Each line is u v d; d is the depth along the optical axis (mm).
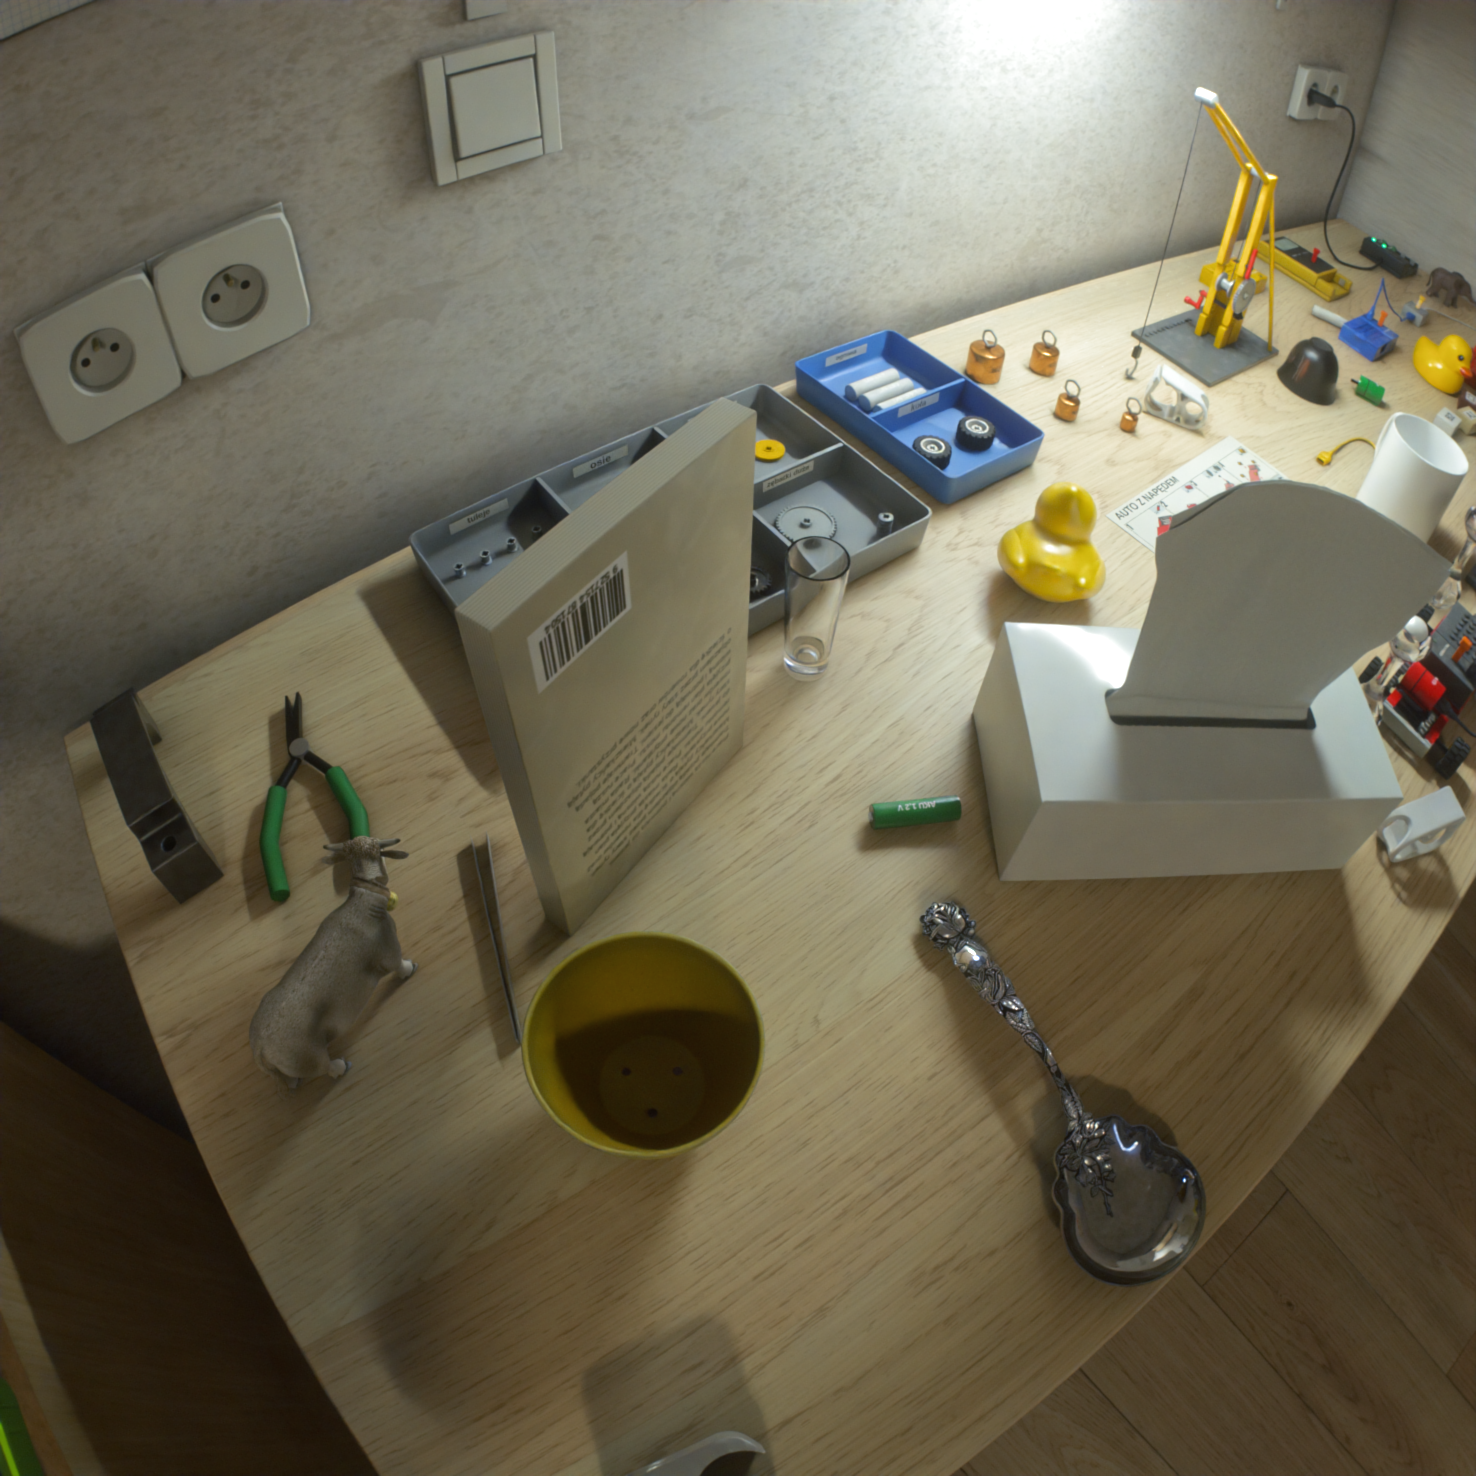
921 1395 364
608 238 611
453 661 608
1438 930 493
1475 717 593
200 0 335
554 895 467
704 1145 438
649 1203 421
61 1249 534
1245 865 513
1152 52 750
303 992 406
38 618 524
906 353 791
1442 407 860
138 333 440
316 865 521
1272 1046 458
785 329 774
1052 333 784
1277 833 484
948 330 850
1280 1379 921
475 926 503
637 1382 369
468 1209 415
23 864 633
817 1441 353
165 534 555
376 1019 470
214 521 574
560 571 332
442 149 483
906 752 570
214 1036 458
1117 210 910
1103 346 851
